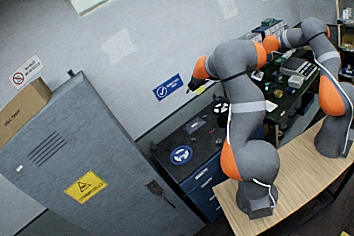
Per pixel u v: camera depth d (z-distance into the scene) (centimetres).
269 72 181.1
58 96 64.2
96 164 80.7
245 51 55.9
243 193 76.0
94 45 100.7
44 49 84.8
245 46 56.0
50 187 71.2
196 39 135.8
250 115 58.8
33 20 73.7
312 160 85.9
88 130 73.0
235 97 60.8
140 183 99.0
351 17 121.6
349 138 68.4
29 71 84.2
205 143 130.3
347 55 164.4
